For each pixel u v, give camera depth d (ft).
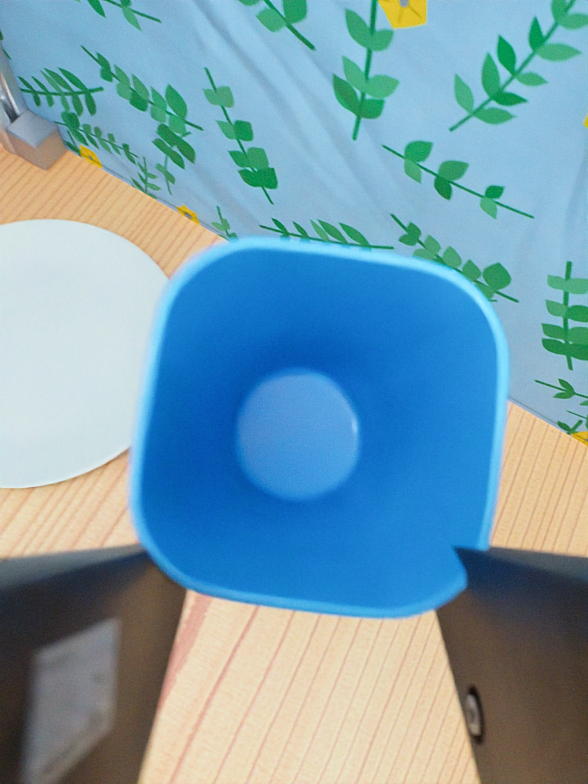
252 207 1.282
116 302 1.340
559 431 1.354
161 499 0.353
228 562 0.359
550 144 0.786
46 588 0.189
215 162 1.219
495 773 0.267
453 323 0.367
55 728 0.193
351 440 0.640
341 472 0.636
